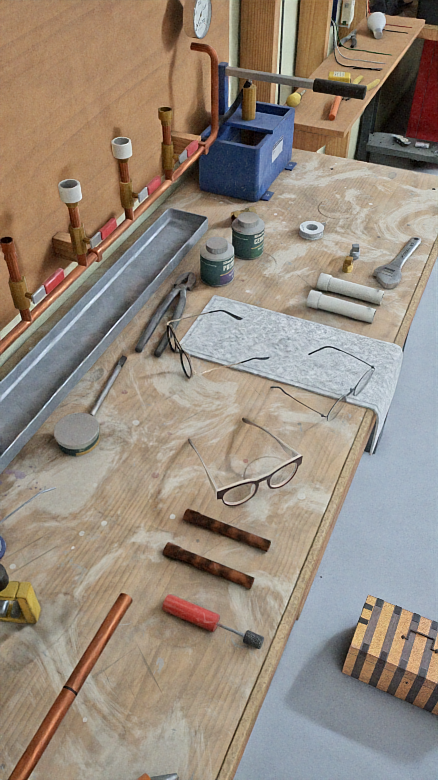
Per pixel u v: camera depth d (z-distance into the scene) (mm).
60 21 1031
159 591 874
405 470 2119
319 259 1398
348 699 1631
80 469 1016
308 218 1511
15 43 957
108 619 716
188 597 868
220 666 805
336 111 1791
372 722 1593
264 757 1542
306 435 1060
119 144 1157
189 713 768
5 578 785
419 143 3222
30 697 782
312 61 2103
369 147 3268
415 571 1871
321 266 1381
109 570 896
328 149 2768
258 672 800
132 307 1250
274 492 983
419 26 2300
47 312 1267
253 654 815
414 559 1897
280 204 1555
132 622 845
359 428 1070
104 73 1175
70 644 826
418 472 2113
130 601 736
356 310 1241
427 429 2239
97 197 1271
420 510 2013
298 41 2081
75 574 893
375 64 2058
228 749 743
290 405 1106
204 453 1036
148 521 950
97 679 796
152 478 1003
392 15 2579
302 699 1632
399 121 3907
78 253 1113
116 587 879
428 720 1595
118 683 792
